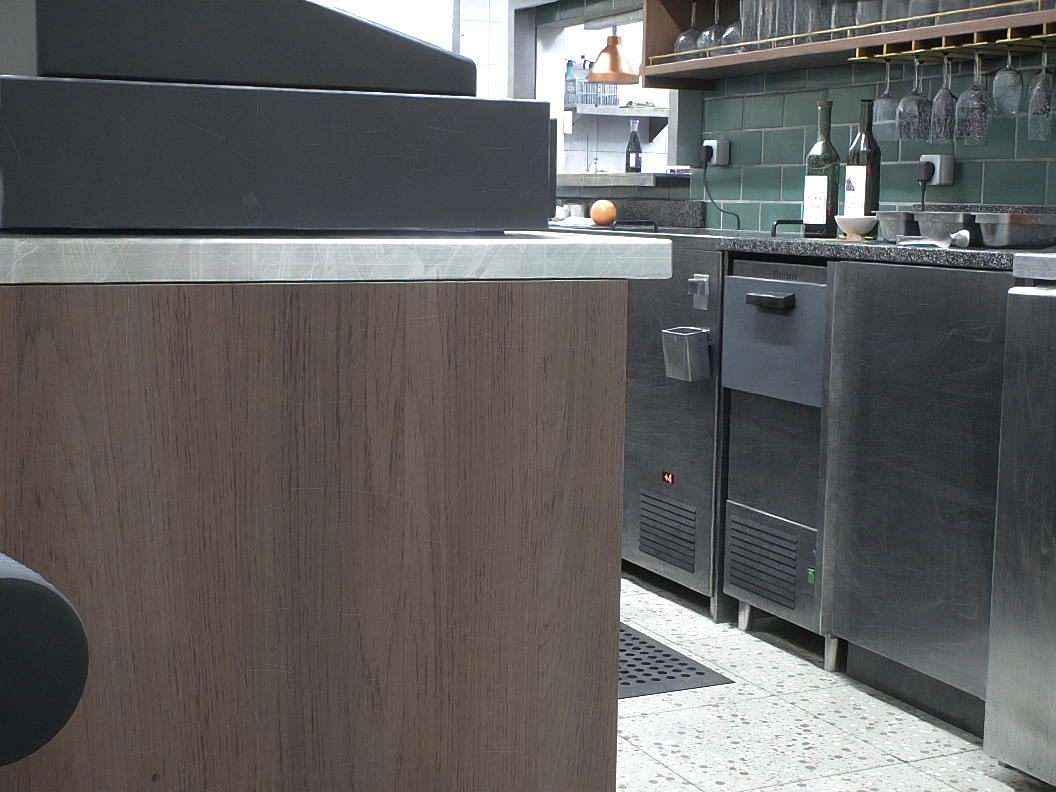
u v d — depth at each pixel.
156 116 1.062
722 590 3.589
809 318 3.171
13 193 1.028
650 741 2.807
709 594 3.599
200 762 1.058
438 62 1.177
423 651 1.121
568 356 1.143
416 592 1.113
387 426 1.088
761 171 4.317
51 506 0.995
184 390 1.023
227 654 1.057
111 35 1.071
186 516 1.033
